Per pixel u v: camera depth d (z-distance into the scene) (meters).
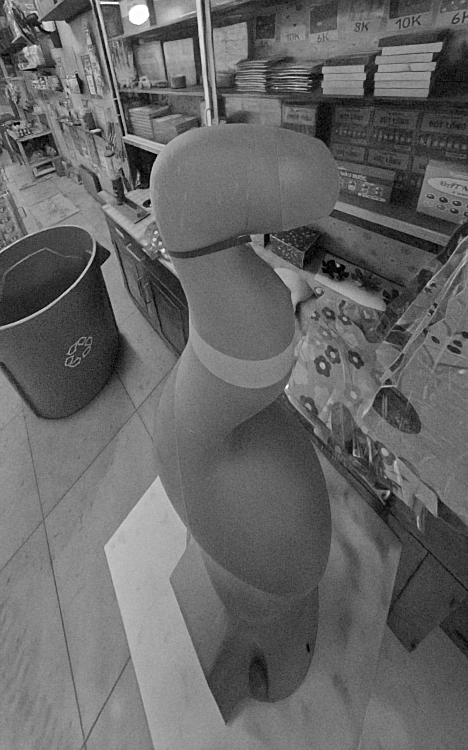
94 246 1.299
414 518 0.493
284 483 0.282
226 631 0.338
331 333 0.612
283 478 0.285
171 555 0.469
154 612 0.423
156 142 1.347
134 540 0.489
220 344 0.263
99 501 0.995
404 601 0.598
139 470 1.056
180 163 0.258
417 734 0.608
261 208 0.236
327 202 0.243
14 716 0.679
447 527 0.430
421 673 0.664
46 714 0.677
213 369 0.272
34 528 0.956
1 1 3.169
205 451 0.291
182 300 1.033
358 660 0.372
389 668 0.674
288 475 0.287
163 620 0.416
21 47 3.796
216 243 0.259
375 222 0.587
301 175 0.234
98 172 2.989
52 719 0.671
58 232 1.520
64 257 1.565
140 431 1.166
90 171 3.148
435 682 0.653
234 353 0.257
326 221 0.943
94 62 1.994
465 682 0.649
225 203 0.240
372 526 0.470
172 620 0.415
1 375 1.463
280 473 0.287
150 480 1.027
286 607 0.345
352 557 0.445
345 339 0.604
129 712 0.667
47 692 0.701
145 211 1.383
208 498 0.284
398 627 0.650
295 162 0.237
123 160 2.137
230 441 0.308
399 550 0.445
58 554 0.898
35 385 1.124
